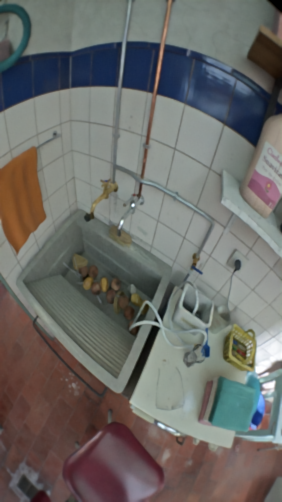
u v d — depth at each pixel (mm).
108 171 723
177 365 613
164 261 882
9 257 614
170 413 506
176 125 445
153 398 534
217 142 402
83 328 724
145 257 871
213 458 881
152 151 555
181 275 869
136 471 482
